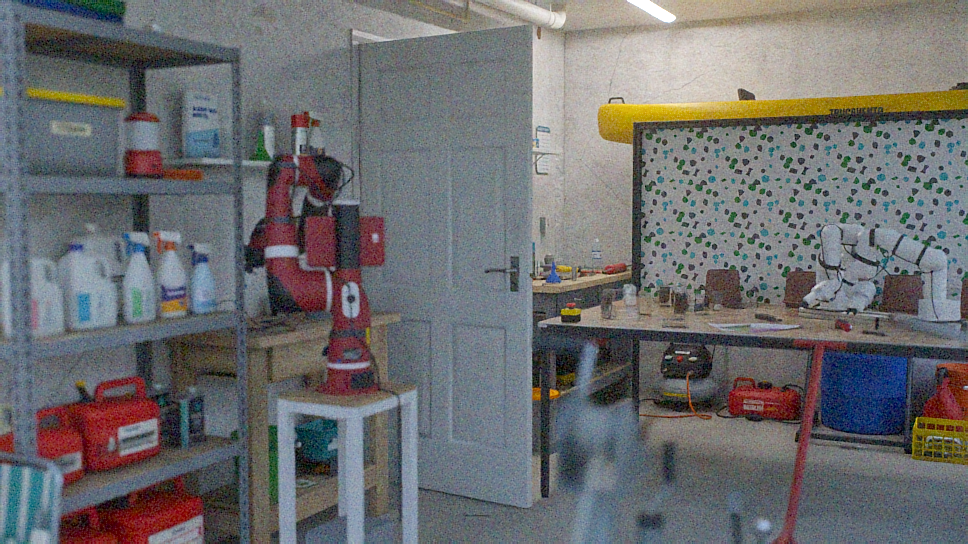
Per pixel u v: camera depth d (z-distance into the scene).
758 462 5.006
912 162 4.828
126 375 3.397
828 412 5.746
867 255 4.149
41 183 2.537
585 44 6.777
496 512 4.199
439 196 4.383
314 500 3.728
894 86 5.934
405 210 4.496
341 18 4.466
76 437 2.772
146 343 3.453
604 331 4.190
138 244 2.959
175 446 3.153
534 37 6.377
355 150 4.572
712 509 4.238
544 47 6.527
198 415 3.205
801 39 6.152
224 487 3.777
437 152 4.375
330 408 3.041
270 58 4.031
